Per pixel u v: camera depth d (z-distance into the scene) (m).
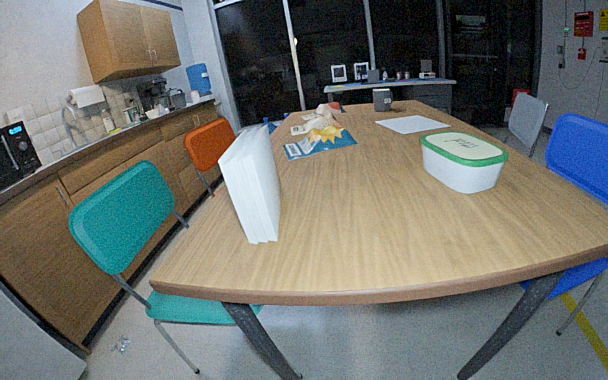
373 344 0.776
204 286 0.251
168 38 1.835
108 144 1.041
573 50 1.583
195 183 1.935
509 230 0.241
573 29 1.470
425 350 0.704
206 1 2.339
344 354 0.761
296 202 0.394
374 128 0.737
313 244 0.294
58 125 1.061
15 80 0.705
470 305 0.811
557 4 1.544
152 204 0.661
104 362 0.718
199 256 0.301
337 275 0.243
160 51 1.749
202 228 0.365
